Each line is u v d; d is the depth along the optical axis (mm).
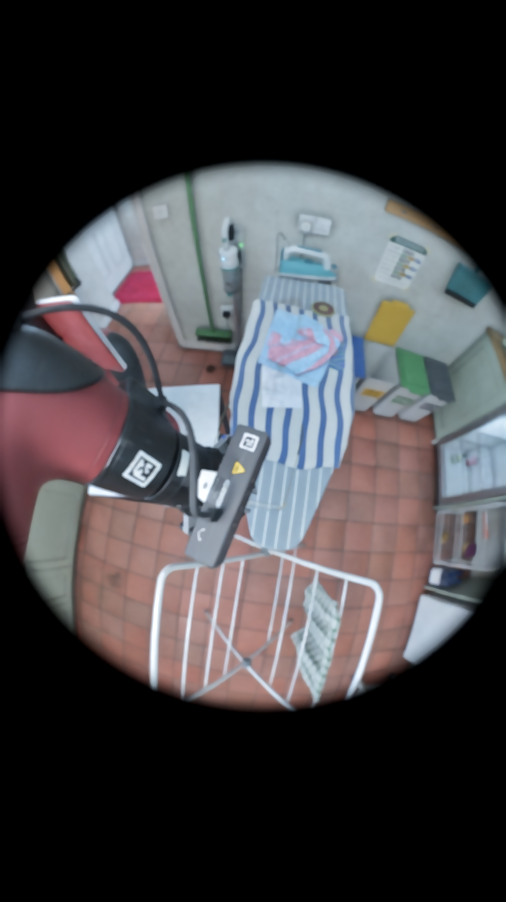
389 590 1304
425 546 1401
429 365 1340
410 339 1353
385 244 807
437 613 995
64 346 117
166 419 199
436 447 1607
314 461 678
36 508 902
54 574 967
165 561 1335
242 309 1412
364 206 651
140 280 2165
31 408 93
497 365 951
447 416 1477
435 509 1490
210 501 190
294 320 845
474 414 1176
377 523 1460
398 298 1087
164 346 1852
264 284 921
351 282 1079
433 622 987
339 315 873
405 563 1365
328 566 1364
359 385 1434
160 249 994
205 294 1261
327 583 1328
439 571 1230
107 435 138
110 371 403
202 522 186
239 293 1288
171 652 1116
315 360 776
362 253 895
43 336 101
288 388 752
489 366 1033
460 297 857
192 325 1605
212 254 1035
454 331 1150
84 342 261
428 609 1097
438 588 1168
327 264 880
